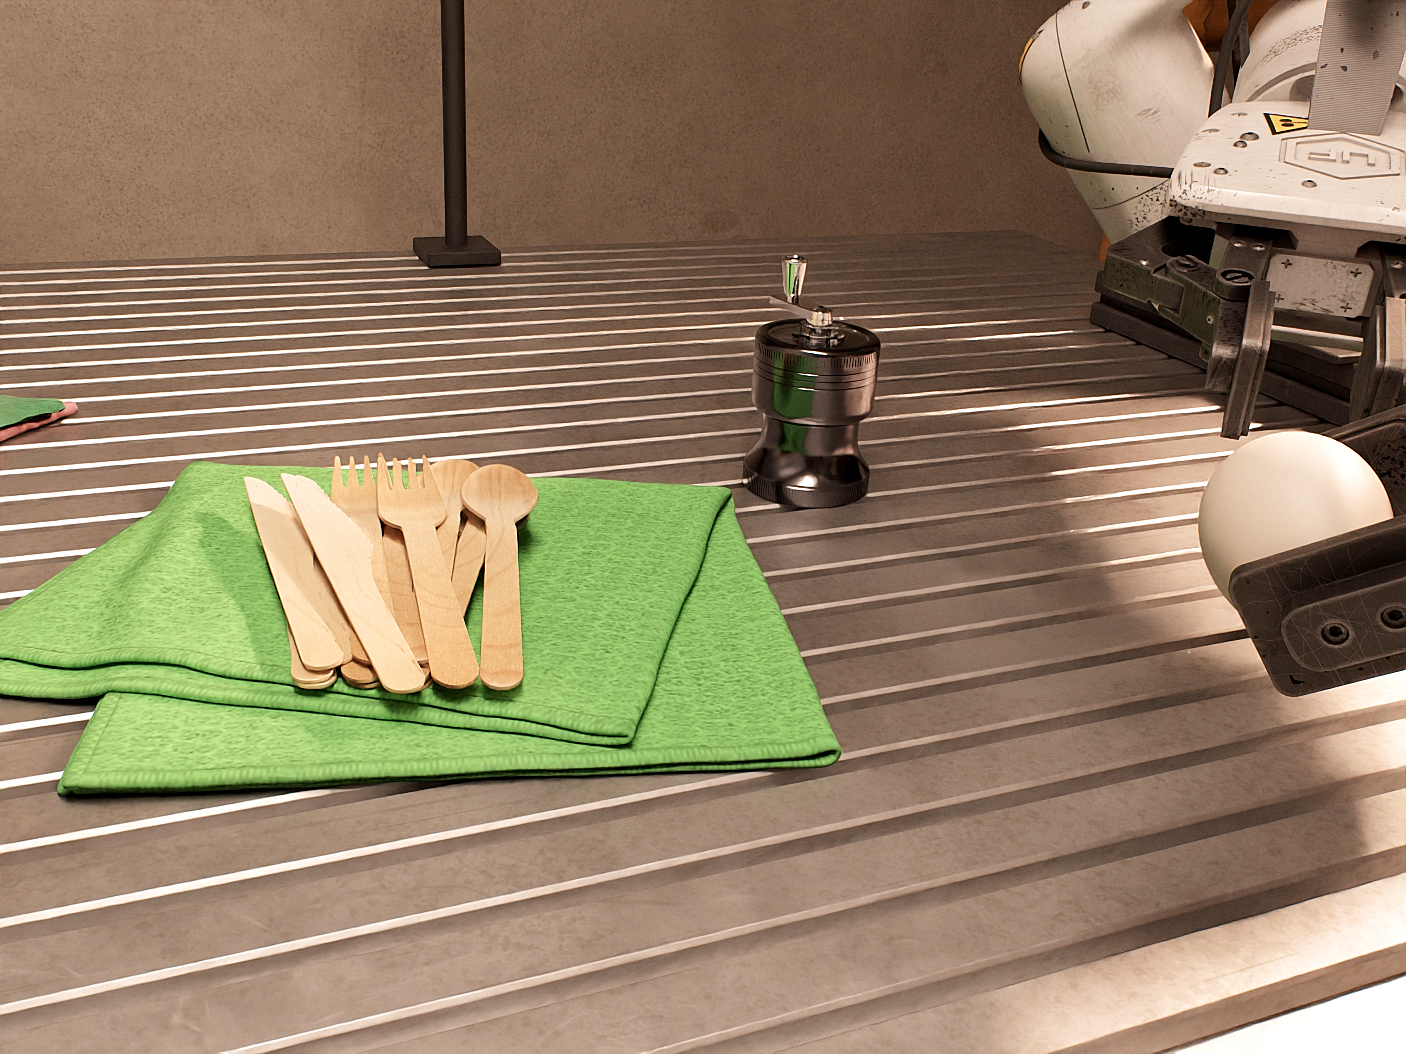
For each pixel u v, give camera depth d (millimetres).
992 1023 359
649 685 481
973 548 645
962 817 456
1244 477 317
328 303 977
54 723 466
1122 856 441
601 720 458
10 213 1693
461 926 391
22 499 636
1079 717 512
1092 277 1194
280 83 1759
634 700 470
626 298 1037
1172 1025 365
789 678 503
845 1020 365
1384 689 537
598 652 498
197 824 424
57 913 379
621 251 1193
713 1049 350
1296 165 433
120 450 696
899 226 2208
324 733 454
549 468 705
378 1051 338
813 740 464
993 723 497
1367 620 282
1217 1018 372
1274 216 415
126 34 1668
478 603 534
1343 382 834
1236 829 460
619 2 1891
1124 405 859
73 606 527
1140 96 579
